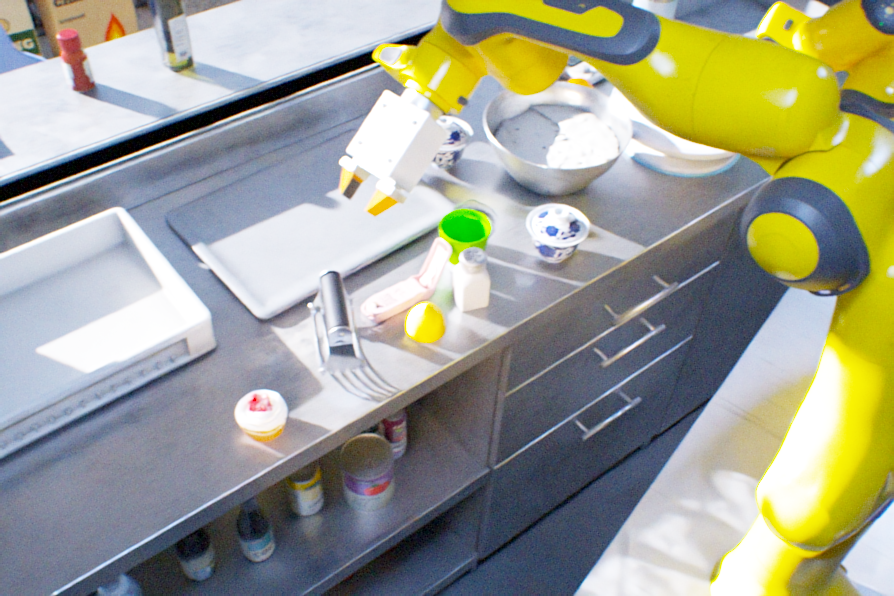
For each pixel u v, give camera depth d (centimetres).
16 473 116.1
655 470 227.1
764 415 146.1
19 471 116.3
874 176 80.2
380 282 142.7
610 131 161.5
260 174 157.7
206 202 152.3
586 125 162.8
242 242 146.2
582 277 145.5
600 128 162.1
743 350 228.5
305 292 138.6
